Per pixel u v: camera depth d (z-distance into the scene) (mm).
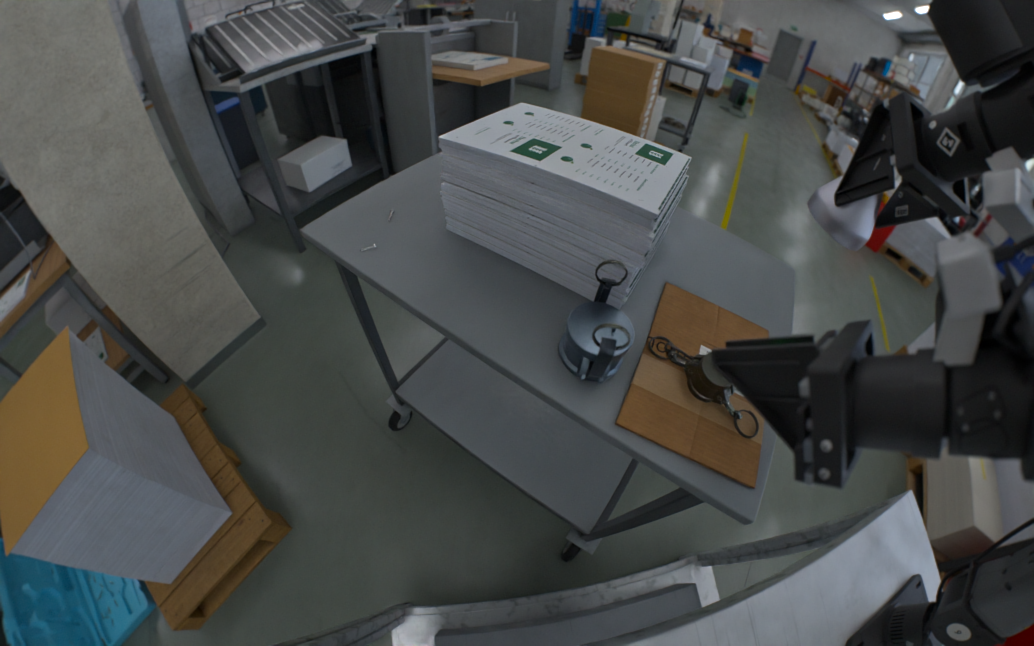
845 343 148
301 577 834
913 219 185
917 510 267
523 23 3282
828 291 1765
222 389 1207
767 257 563
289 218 1562
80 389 468
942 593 142
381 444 1135
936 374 94
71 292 688
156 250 852
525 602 747
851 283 1850
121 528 470
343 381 1276
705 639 228
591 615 644
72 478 349
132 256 780
